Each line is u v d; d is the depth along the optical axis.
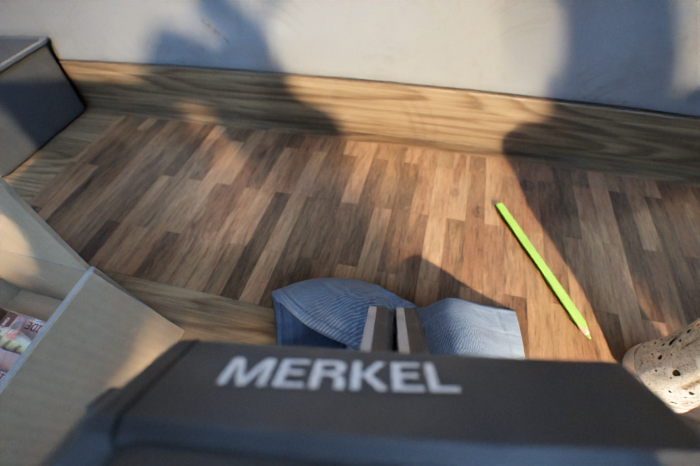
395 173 0.434
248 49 0.428
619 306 0.315
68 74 0.522
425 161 0.447
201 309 0.328
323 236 0.377
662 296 0.319
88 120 0.540
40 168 0.470
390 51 0.390
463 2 0.332
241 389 0.052
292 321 0.293
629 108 0.376
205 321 0.320
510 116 0.414
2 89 0.429
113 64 0.487
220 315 0.324
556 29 0.331
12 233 0.203
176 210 0.408
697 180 0.413
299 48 0.412
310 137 0.486
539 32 0.337
